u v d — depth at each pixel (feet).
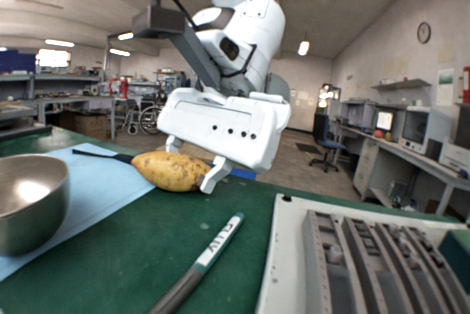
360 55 11.044
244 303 0.323
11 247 0.204
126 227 0.522
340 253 0.306
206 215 0.646
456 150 1.870
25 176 0.442
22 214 0.226
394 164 4.988
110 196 0.666
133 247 0.450
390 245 0.321
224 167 0.689
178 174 0.710
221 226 0.593
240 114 0.688
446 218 0.493
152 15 0.443
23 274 0.243
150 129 14.218
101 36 17.543
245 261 0.449
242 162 0.608
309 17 11.199
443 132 2.797
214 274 0.401
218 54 0.642
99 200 0.624
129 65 31.217
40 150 0.993
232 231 0.528
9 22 7.501
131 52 30.475
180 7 0.745
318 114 8.807
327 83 18.697
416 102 4.776
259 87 0.796
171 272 0.392
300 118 22.906
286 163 9.523
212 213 0.661
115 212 0.582
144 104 11.784
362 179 6.043
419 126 3.929
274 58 22.158
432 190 3.399
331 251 0.322
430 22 2.835
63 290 0.261
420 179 4.206
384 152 5.112
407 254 0.270
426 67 3.822
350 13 8.479
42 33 14.720
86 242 0.421
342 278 0.259
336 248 0.323
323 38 14.339
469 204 1.534
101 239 0.449
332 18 10.123
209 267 0.401
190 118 0.838
